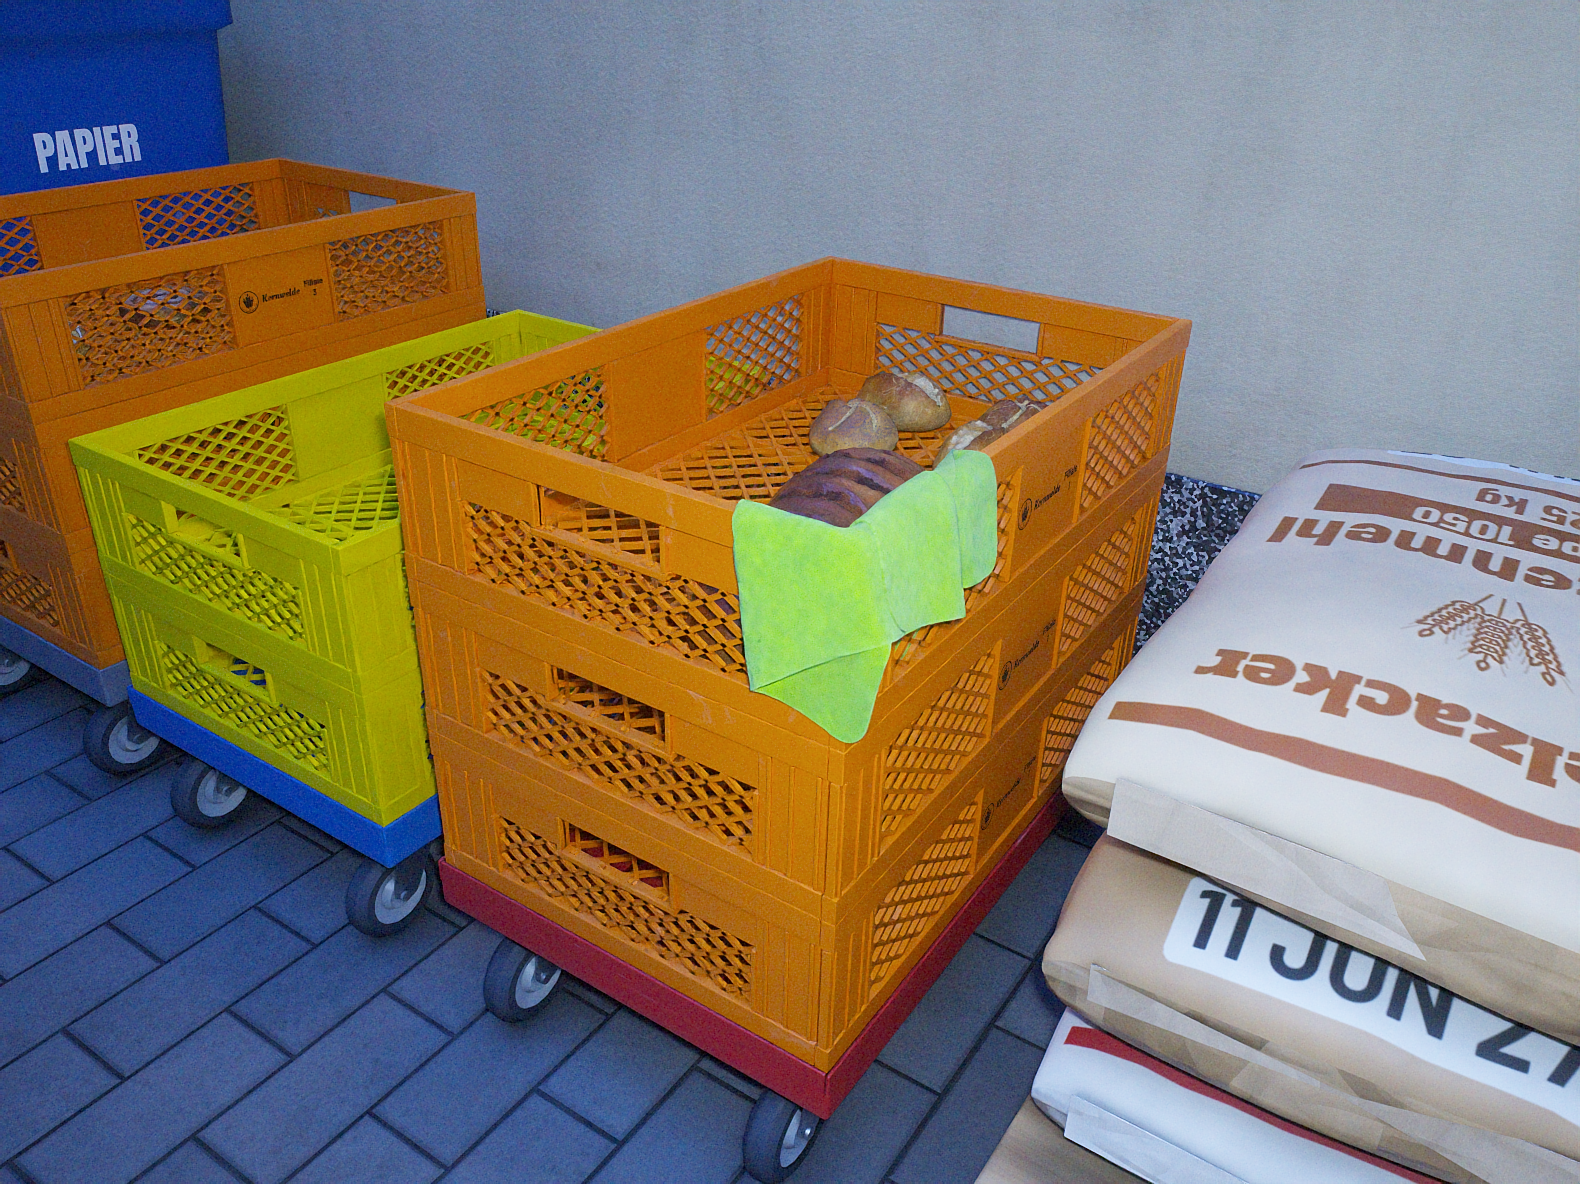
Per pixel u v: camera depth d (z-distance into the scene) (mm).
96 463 1177
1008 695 1018
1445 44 1017
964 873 1054
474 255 1630
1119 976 760
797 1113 996
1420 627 744
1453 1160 680
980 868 1075
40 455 1237
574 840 1147
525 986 1133
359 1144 1039
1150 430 1150
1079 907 799
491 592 908
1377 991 698
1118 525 1132
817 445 1177
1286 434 1208
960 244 1324
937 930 1023
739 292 1202
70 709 1595
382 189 1678
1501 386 1088
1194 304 1210
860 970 904
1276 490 991
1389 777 647
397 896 1225
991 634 931
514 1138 1048
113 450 1171
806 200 1409
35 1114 1056
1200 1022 739
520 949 1113
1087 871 828
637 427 1135
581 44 1502
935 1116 1079
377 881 1202
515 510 864
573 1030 1152
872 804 833
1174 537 1309
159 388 1318
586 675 883
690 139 1466
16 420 1237
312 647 1086
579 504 1080
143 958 1217
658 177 1513
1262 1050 721
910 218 1345
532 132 1598
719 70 1409
